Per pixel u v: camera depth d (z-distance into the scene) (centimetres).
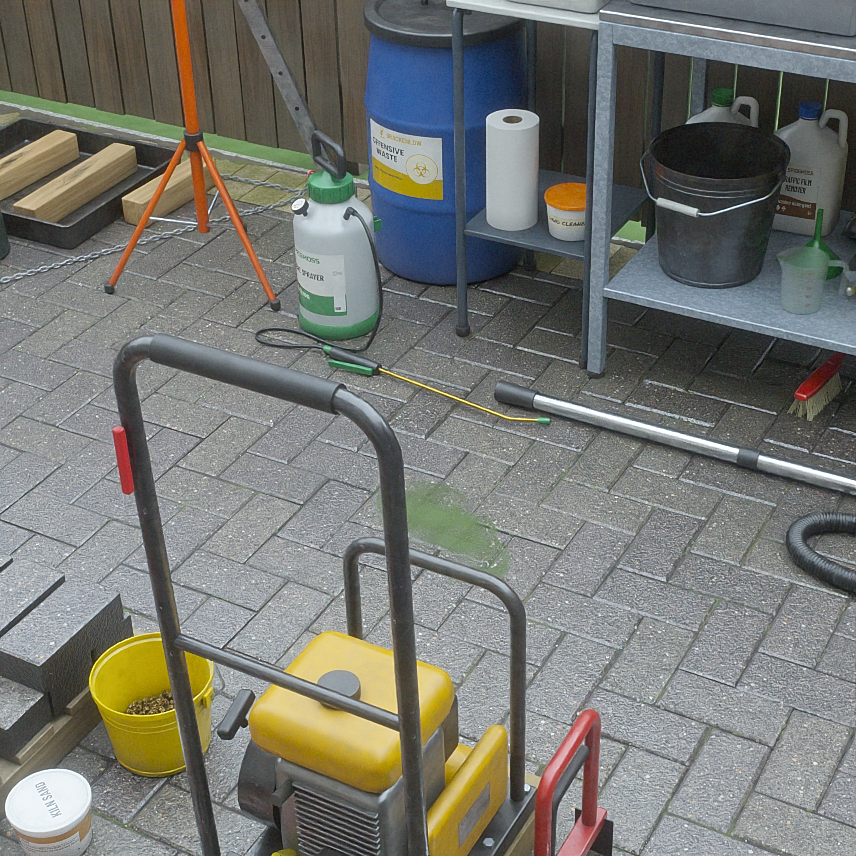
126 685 258.0
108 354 358.1
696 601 282.8
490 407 336.2
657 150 331.2
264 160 442.3
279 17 413.5
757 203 318.2
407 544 165.1
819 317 319.2
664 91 370.6
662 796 245.1
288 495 312.0
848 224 343.9
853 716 258.3
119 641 262.3
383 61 356.6
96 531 304.7
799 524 294.0
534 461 319.5
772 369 345.3
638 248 392.1
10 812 234.7
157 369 352.1
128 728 243.9
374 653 208.0
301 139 430.1
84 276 388.9
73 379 349.8
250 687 267.7
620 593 285.1
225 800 247.0
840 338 312.4
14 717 243.4
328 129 424.0
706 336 357.4
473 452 323.0
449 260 374.7
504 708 262.0
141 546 300.1
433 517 304.7
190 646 192.8
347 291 354.4
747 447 314.0
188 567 294.4
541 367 348.5
